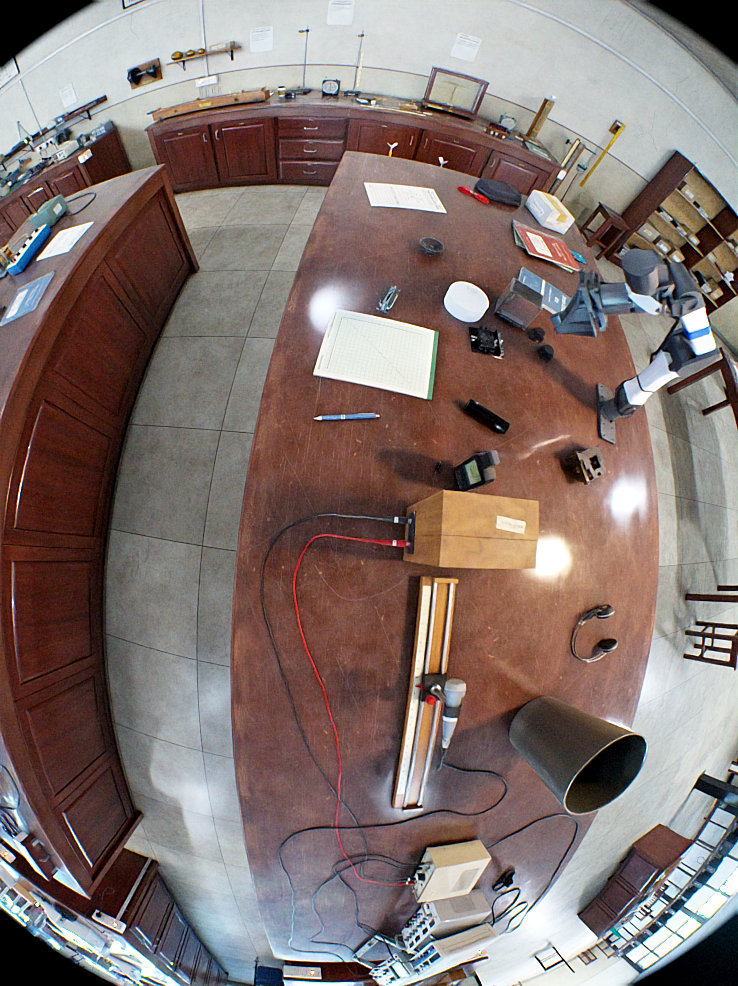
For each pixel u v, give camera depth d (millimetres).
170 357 1554
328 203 829
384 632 615
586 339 862
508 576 672
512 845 515
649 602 722
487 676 623
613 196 1818
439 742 579
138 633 1269
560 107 1052
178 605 1337
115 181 778
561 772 354
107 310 994
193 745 1185
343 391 696
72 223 699
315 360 701
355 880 444
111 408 1226
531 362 794
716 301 2180
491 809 546
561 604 678
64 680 806
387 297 738
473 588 656
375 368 711
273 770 516
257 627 582
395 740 569
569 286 914
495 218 940
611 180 1631
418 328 751
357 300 750
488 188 930
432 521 482
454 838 514
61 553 929
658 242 1944
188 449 1483
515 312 765
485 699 612
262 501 629
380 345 725
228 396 1561
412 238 834
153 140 1126
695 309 278
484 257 863
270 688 560
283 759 527
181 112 1003
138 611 1292
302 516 635
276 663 573
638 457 805
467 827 527
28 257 614
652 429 2004
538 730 500
